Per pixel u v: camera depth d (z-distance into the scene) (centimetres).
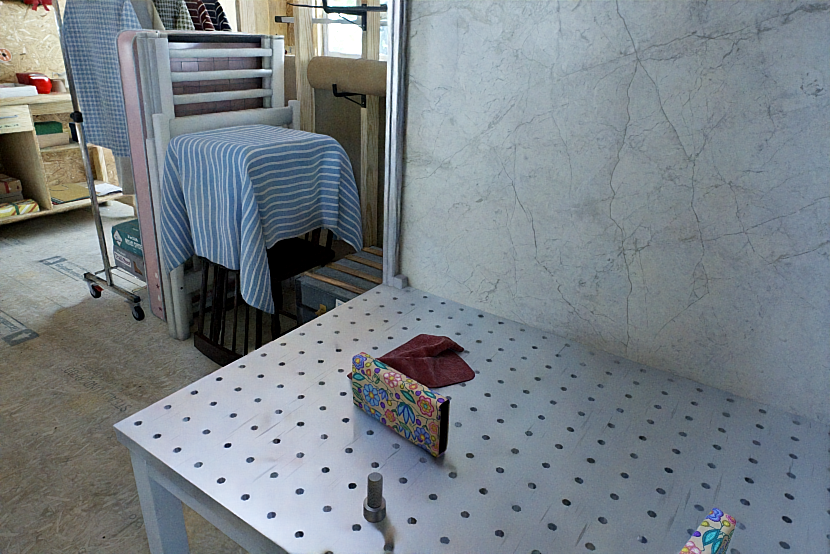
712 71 89.9
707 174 94.9
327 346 113.5
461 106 117.3
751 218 93.2
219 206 208.1
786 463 87.3
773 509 78.6
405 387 84.8
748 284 96.6
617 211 105.5
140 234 255.9
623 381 106.2
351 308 130.2
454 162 122.5
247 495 77.4
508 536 72.6
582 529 74.1
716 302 100.5
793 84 84.5
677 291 103.8
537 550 70.8
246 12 281.8
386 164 129.6
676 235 100.9
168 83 222.3
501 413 95.9
